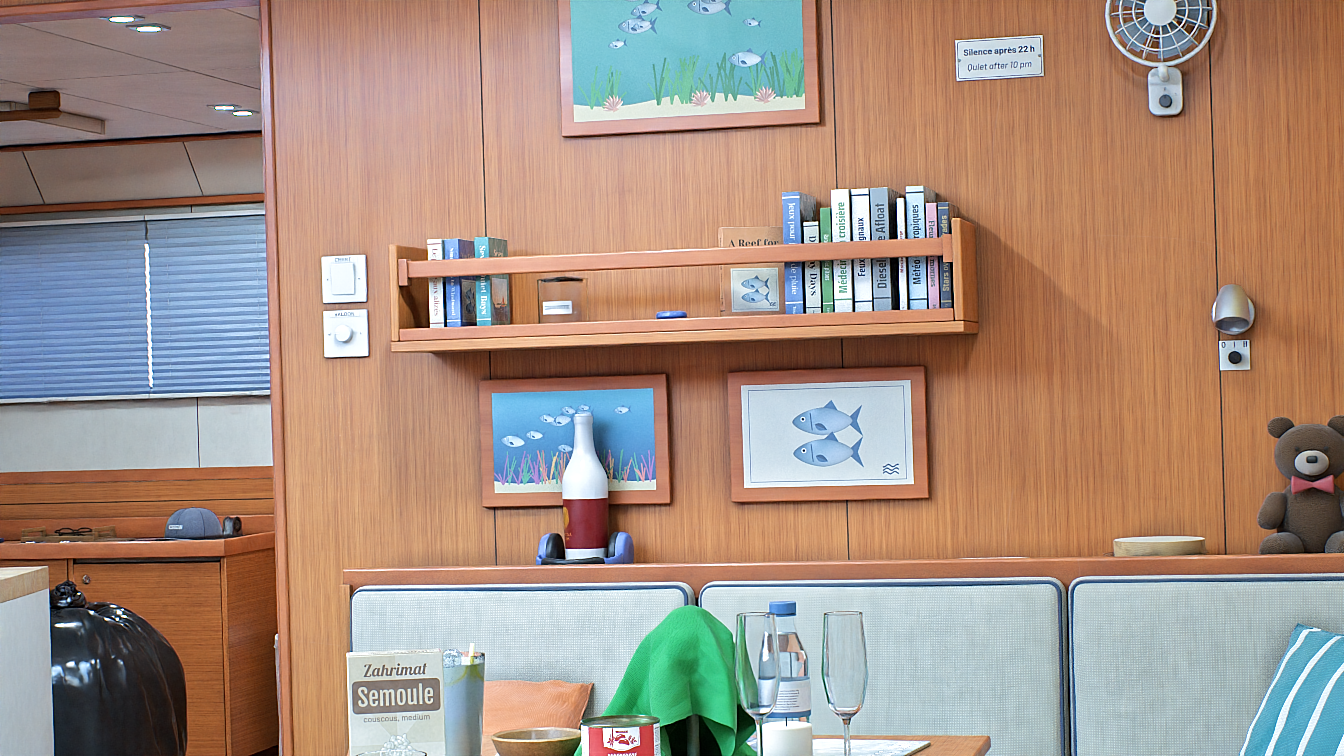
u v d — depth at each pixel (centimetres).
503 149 459.7
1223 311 418.1
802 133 446.7
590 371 456.0
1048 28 436.4
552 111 457.5
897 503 443.0
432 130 462.9
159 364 842.1
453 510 462.3
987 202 439.0
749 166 449.0
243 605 799.3
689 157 451.5
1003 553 438.7
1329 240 425.5
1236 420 429.2
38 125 737.1
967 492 440.1
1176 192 431.4
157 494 844.4
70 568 799.7
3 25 573.6
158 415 844.2
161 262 841.2
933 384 441.4
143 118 769.7
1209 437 430.3
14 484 856.9
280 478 469.5
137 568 794.2
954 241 419.4
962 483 440.3
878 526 443.8
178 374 840.5
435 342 440.9
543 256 437.5
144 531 843.3
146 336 843.5
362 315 465.3
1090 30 434.7
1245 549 429.0
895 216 434.5
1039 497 437.1
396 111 464.5
